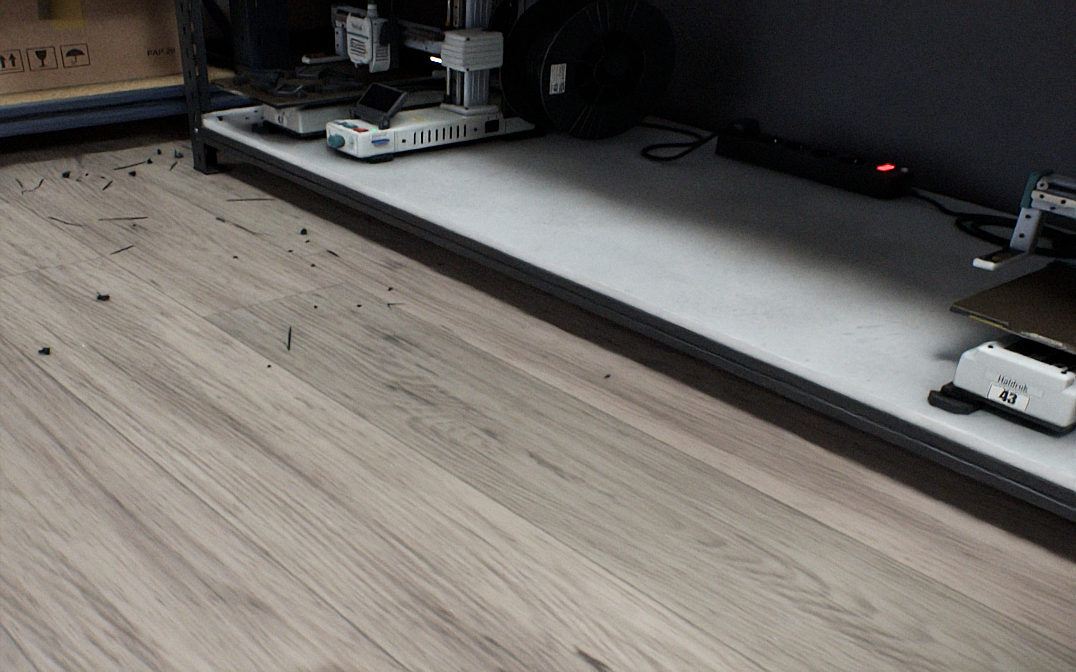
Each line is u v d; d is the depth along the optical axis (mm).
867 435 1176
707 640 880
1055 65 1563
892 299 1257
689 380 1272
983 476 994
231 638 861
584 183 1589
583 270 1299
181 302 1408
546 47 1660
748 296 1249
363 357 1292
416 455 1107
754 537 1005
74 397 1184
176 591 908
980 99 1657
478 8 1631
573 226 1429
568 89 1652
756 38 1898
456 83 1689
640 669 848
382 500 1035
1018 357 987
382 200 1525
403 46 2593
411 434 1142
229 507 1016
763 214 1499
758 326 1179
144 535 974
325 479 1063
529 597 919
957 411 1023
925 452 1029
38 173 1837
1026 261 1380
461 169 1625
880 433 1058
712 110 2020
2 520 985
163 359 1269
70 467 1064
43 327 1330
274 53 1996
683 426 1178
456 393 1224
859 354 1128
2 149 1946
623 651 865
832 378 1080
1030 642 893
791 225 1464
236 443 1114
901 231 1460
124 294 1423
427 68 2548
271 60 1999
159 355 1277
